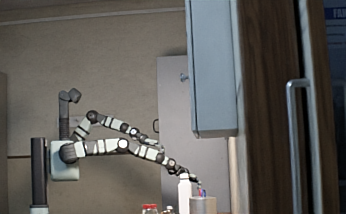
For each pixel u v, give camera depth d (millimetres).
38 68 4720
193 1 1829
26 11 4805
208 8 1821
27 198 4568
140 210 4481
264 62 1236
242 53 1245
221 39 1803
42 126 4645
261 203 1193
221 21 1811
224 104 1773
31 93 4694
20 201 4570
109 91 4640
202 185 3561
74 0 4686
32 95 4690
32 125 4653
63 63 4707
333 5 2337
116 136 4582
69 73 4690
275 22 1246
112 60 4675
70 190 4549
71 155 2917
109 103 4625
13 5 4699
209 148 3591
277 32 1243
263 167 1203
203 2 1825
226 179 3554
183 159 3594
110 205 4506
